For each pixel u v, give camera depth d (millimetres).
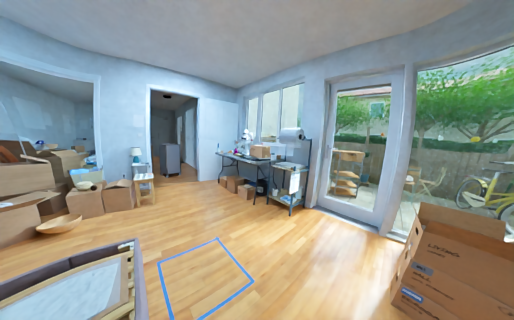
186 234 1414
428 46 1016
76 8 1045
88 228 1196
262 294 853
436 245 567
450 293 538
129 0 968
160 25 1317
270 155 2480
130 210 1707
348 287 879
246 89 3292
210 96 3147
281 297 833
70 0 995
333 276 990
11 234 944
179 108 5998
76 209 1255
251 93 3206
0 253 899
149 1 995
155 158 5954
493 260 466
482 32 848
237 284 919
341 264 1106
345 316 677
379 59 1360
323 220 1851
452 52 924
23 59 1302
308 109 2135
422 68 1124
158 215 1698
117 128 2054
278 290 886
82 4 1009
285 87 2576
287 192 2287
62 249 916
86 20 1142
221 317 681
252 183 2969
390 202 1405
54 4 1046
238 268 1062
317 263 1132
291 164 2170
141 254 958
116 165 2116
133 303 515
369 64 1450
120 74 1931
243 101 3459
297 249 1308
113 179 2102
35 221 1018
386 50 1288
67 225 1063
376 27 1161
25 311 477
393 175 1459
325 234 1546
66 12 1089
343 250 1279
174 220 1638
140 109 2256
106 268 645
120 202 1632
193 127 4378
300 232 1583
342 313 698
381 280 896
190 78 2768
